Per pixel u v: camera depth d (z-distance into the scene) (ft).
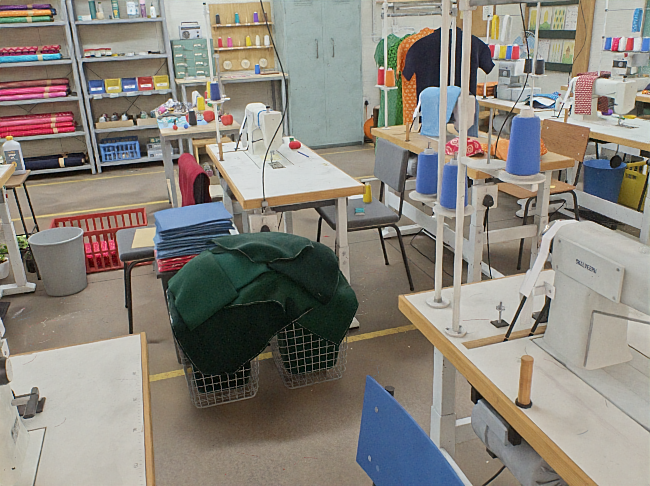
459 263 4.325
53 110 21.408
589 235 3.933
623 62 16.908
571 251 3.984
